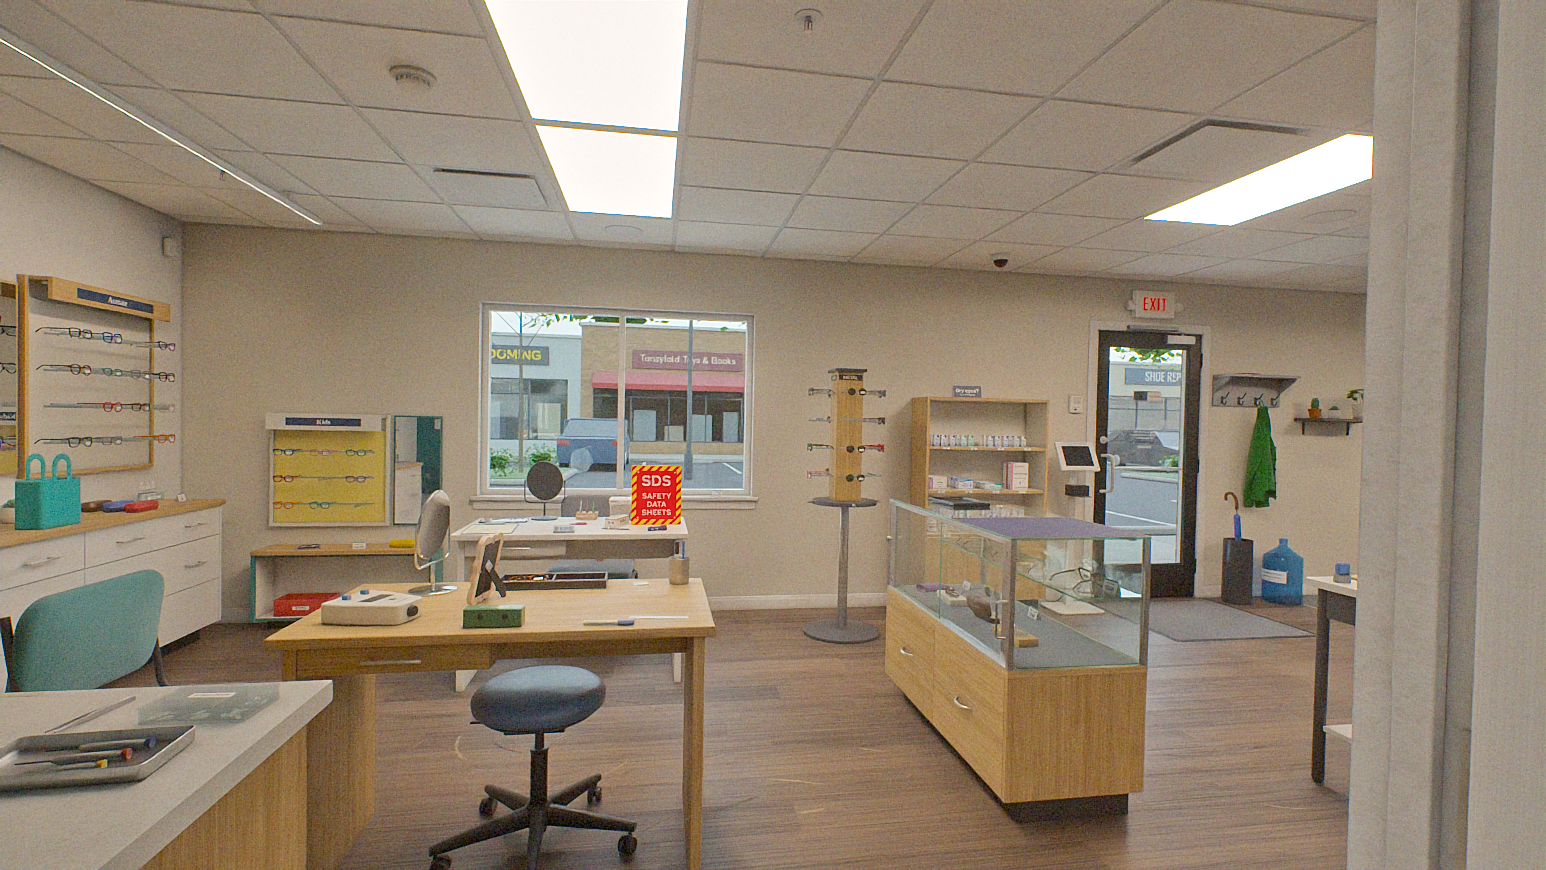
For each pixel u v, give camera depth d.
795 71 2.315
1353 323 5.770
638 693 3.392
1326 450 5.752
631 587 2.347
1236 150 2.881
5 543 2.717
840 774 2.648
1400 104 0.586
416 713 3.114
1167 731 3.084
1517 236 0.459
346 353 4.478
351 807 2.130
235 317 4.365
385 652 1.819
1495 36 0.520
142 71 2.410
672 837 2.227
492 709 2.002
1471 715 0.528
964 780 2.622
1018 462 5.122
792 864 2.103
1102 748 2.336
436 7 1.987
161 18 2.071
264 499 4.415
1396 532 0.583
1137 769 2.360
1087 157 2.991
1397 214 0.586
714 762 2.722
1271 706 3.389
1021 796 2.289
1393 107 0.591
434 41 2.168
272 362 4.406
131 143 3.053
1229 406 5.587
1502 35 0.470
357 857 2.095
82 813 0.675
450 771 2.612
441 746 2.808
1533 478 0.449
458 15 2.024
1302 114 2.547
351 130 2.863
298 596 4.436
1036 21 1.997
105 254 3.709
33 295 3.285
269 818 0.899
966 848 2.200
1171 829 2.328
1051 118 2.620
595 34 2.116
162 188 3.661
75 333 3.455
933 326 5.148
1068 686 2.310
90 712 0.884
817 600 5.030
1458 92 0.533
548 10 1.996
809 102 2.530
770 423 4.956
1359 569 0.613
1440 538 0.539
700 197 3.630
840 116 2.640
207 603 3.992
